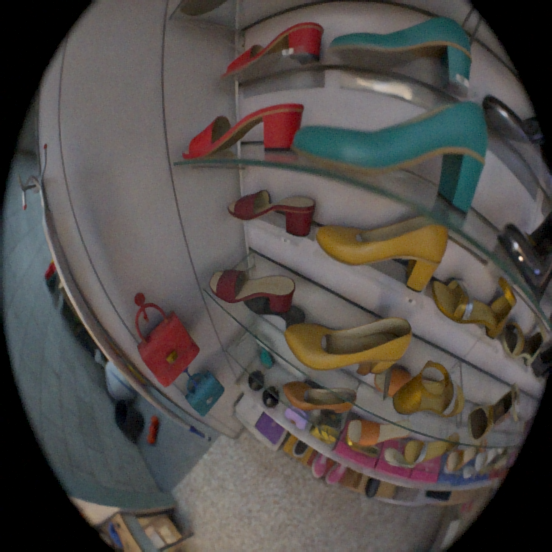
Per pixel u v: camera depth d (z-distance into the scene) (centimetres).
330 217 38.4
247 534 47.1
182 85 23.8
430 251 20.0
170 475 71.7
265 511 66.0
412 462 26.5
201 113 31.3
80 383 46.7
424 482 26.6
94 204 16.7
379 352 25.0
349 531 42.5
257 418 86.5
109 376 88.9
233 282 42.5
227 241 54.3
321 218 40.0
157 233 32.5
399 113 19.4
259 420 85.6
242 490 78.9
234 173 47.8
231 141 26.0
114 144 16.8
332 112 27.1
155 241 32.5
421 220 23.1
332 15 14.8
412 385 20.3
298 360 33.5
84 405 38.5
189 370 52.3
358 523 46.4
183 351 38.5
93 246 18.3
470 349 22.1
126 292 27.7
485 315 14.7
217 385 57.2
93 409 47.7
